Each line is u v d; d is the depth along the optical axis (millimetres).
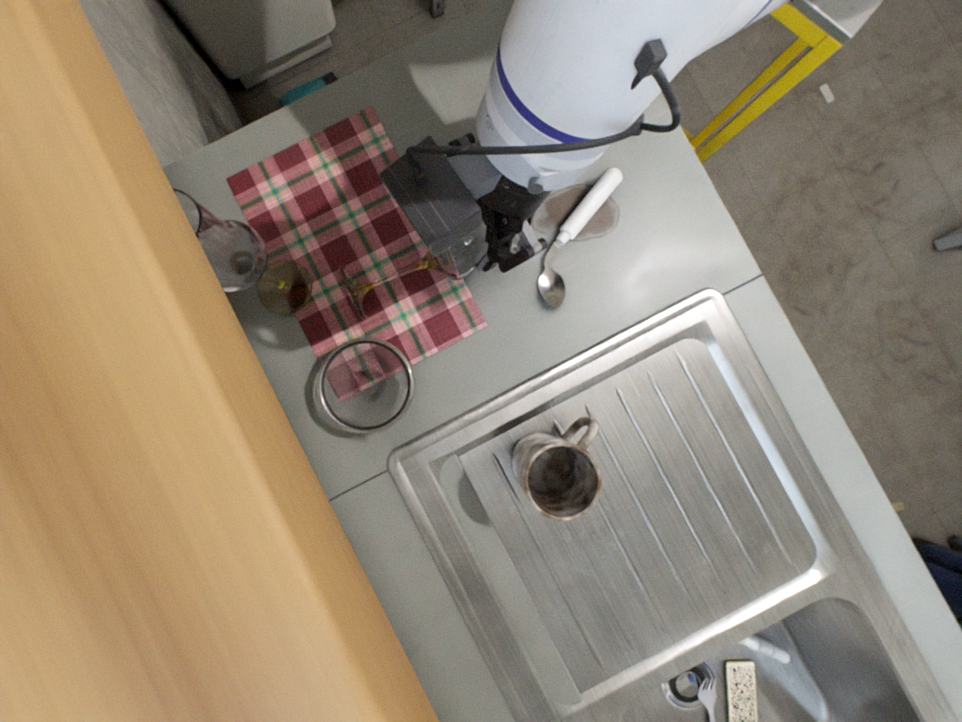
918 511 1332
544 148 201
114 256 51
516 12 209
